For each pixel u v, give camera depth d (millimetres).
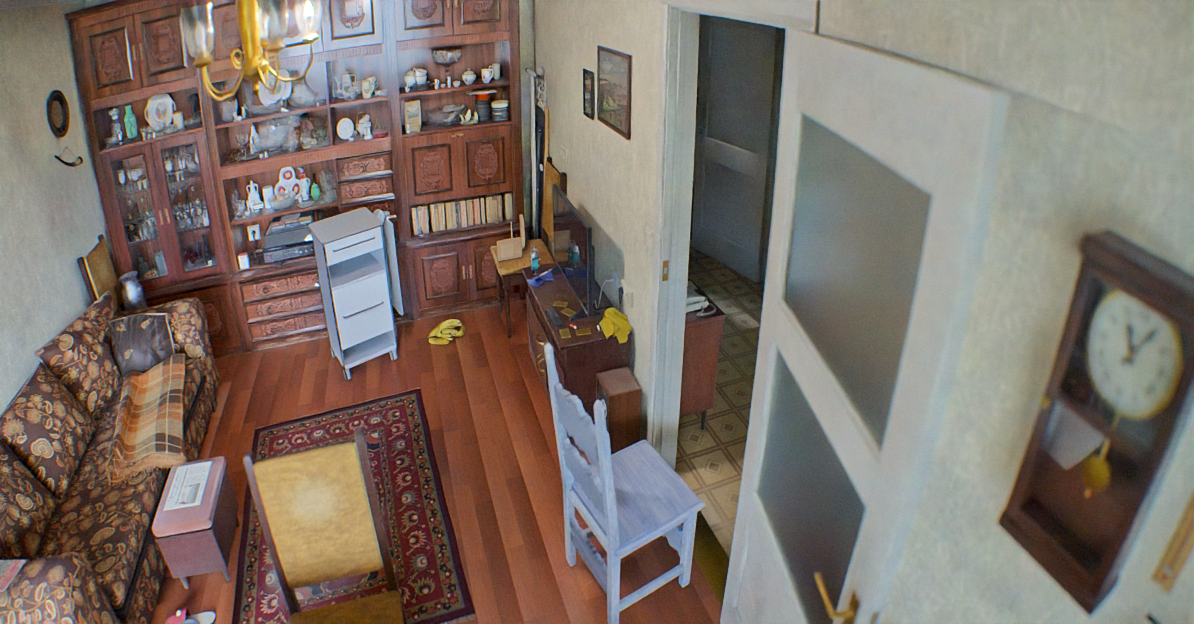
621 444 3141
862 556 1222
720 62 5047
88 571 1616
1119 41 747
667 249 2745
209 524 2236
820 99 1393
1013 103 987
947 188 908
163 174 3441
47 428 2057
